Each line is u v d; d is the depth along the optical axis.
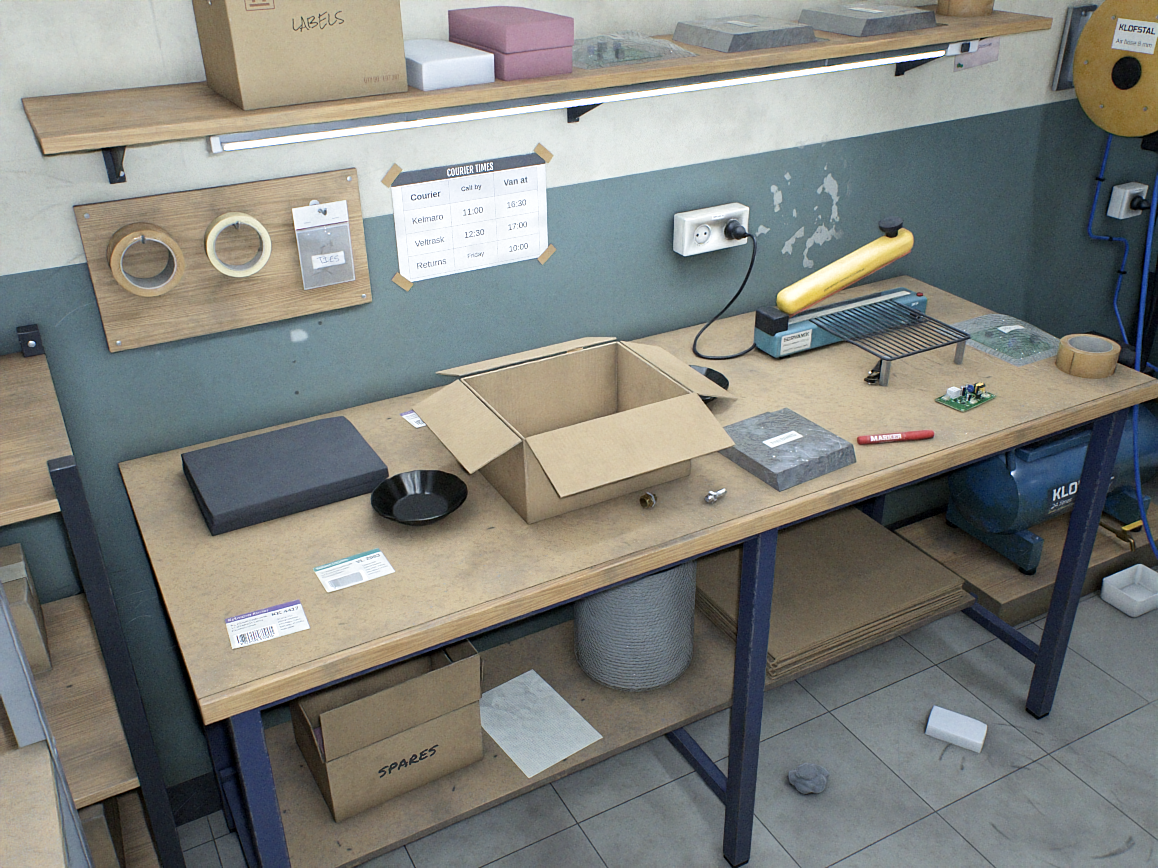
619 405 1.929
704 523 1.643
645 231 2.160
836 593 2.440
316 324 1.905
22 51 1.526
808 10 2.126
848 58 1.881
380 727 1.916
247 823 2.025
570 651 2.375
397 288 1.951
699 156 2.147
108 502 1.860
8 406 1.516
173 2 1.589
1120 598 2.776
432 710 1.965
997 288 2.757
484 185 1.946
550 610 2.477
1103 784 2.289
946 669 2.604
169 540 1.626
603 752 2.111
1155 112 2.310
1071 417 1.952
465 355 2.079
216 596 1.502
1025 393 2.011
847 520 2.701
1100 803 2.244
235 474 1.716
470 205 1.949
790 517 1.696
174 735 2.126
